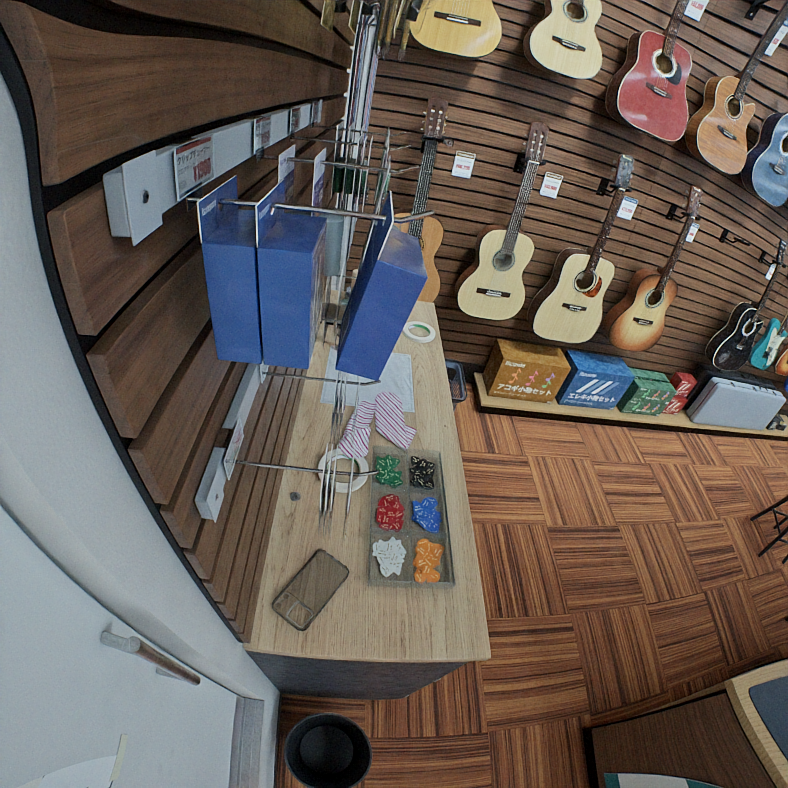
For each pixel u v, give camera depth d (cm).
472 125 158.1
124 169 13.5
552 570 165.6
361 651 61.0
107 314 16.5
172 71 16.1
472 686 124.9
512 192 177.6
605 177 169.5
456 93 147.7
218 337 24.6
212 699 53.5
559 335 208.0
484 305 197.7
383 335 24.7
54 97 8.5
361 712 113.7
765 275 197.6
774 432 263.9
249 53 25.9
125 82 12.5
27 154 9.6
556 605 152.8
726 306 215.7
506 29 126.4
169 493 25.8
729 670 124.3
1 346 11.2
